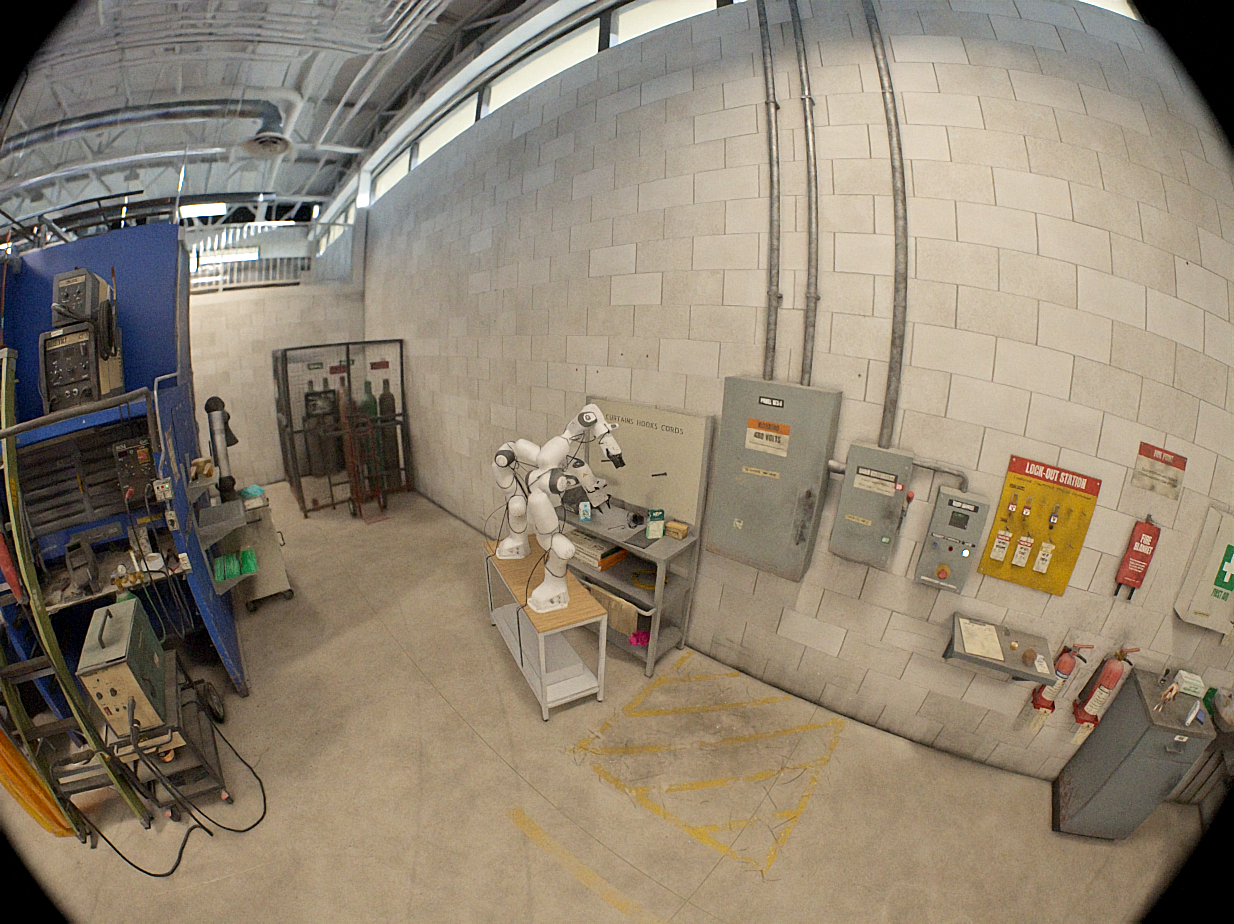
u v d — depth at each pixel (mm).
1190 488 584
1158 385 693
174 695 1086
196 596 1560
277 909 703
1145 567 777
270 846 987
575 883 1196
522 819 1499
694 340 2333
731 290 2110
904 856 1069
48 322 956
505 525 4039
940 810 1239
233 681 1735
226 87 2108
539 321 3161
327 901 851
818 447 1791
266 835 1032
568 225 2768
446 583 3430
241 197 3169
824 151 1555
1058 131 701
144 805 769
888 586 1816
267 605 2720
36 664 493
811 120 1479
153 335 1698
